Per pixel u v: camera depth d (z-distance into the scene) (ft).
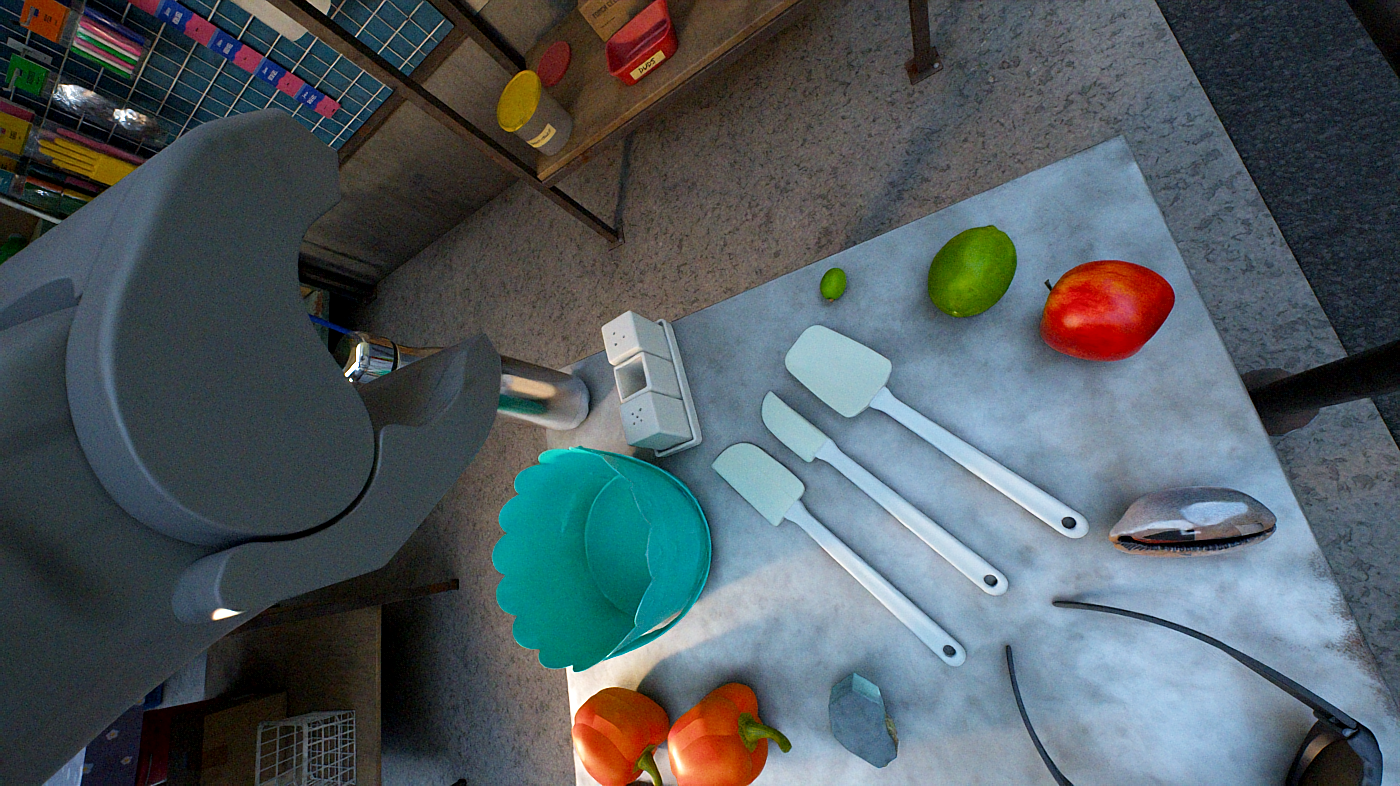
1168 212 2.442
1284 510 0.921
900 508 1.249
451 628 4.983
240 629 3.488
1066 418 1.114
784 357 1.504
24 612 0.207
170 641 0.263
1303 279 2.167
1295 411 1.984
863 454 1.341
